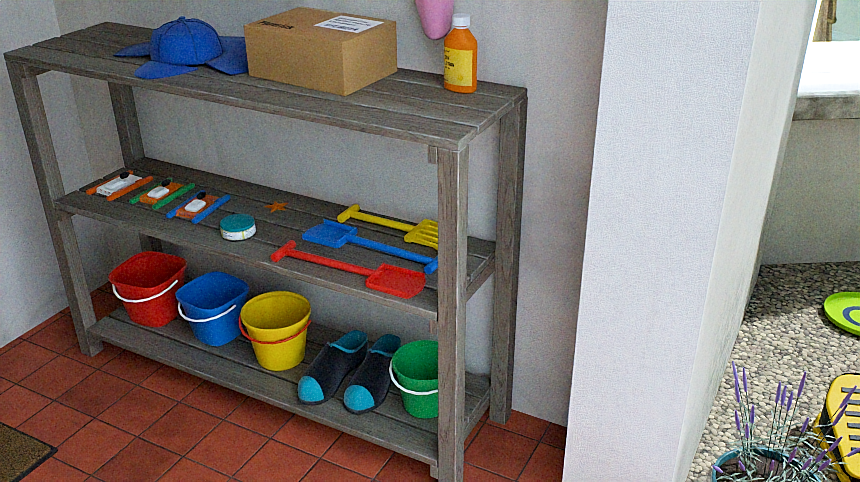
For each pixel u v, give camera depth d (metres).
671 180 1.368
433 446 1.913
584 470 1.740
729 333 2.137
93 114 2.452
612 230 1.460
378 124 1.545
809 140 2.582
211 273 2.323
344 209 2.080
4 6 2.196
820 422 2.064
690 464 1.966
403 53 1.857
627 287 1.497
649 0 1.258
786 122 2.255
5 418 2.159
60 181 2.146
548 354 2.036
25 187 2.378
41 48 1.998
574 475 1.760
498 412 2.109
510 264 1.888
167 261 2.394
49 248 2.501
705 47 1.250
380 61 1.753
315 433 2.100
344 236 1.919
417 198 2.017
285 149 2.151
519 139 1.742
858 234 2.760
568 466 1.757
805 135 2.572
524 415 2.151
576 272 1.893
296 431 2.107
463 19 1.625
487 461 2.009
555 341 2.008
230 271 2.469
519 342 2.063
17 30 2.245
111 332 2.317
